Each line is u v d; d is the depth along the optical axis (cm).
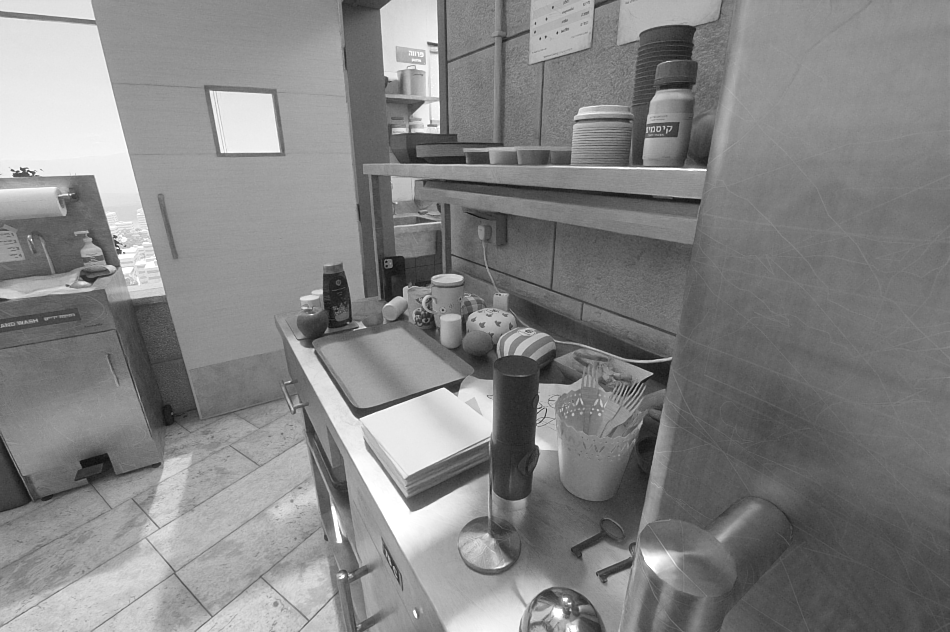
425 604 44.6
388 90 324.1
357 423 72.9
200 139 187.8
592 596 43.5
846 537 11.1
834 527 11.3
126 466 183.3
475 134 131.7
